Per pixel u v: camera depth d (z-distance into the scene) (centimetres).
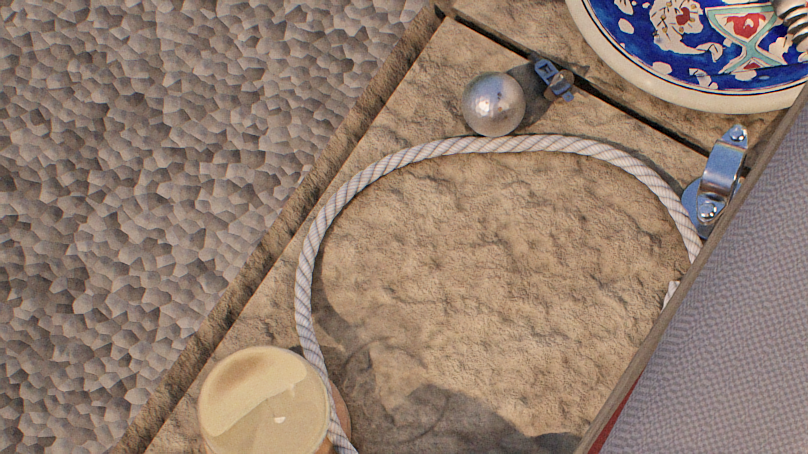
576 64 114.9
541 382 109.2
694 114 113.9
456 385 109.2
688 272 53.5
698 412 46.6
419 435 108.5
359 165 113.2
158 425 110.0
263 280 111.2
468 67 115.0
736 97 111.1
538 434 108.3
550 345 109.8
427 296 110.8
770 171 49.0
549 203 112.4
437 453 108.2
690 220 110.9
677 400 47.0
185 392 110.7
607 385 109.1
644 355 52.8
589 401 108.8
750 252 47.9
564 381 109.2
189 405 109.1
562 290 110.8
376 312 110.6
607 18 112.9
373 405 109.0
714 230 53.9
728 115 113.8
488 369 109.5
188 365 110.5
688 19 113.3
